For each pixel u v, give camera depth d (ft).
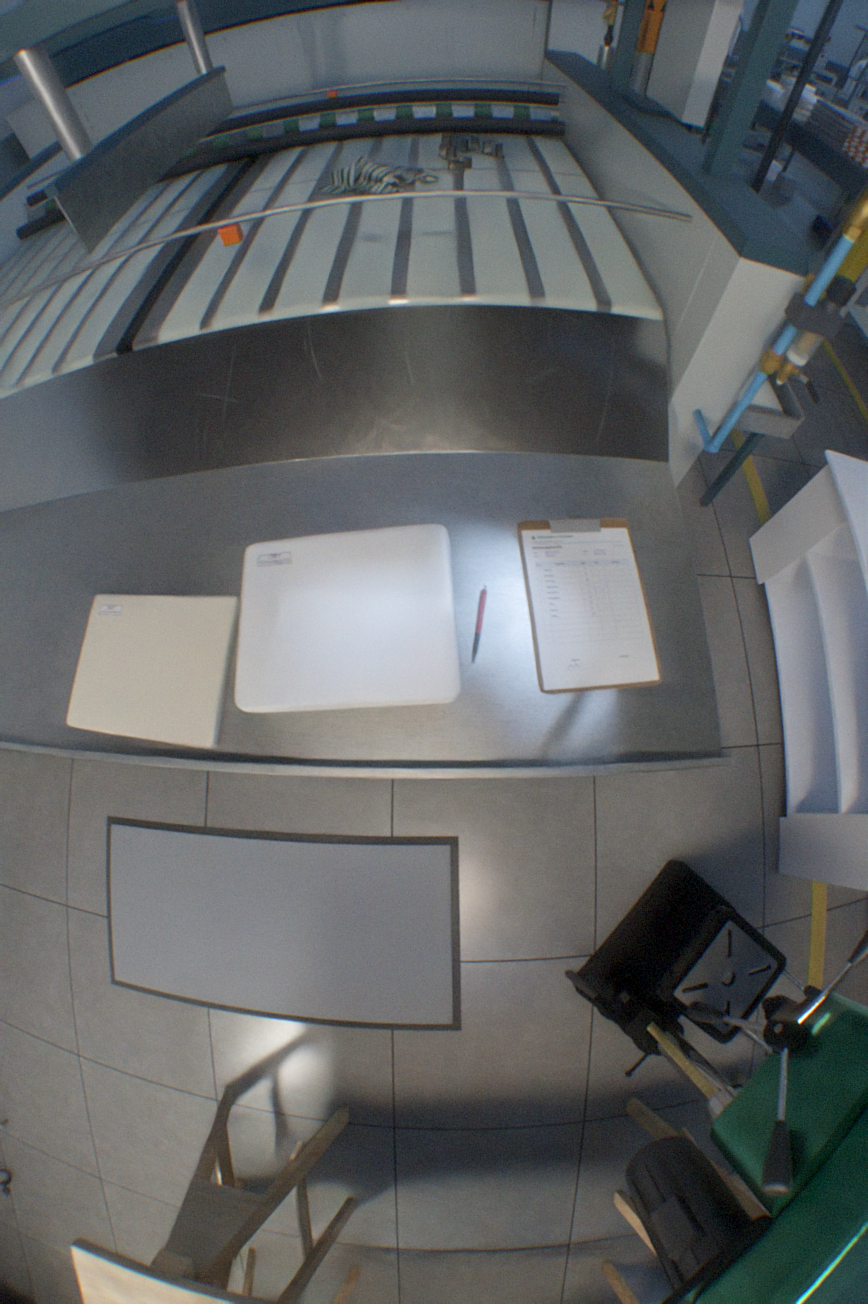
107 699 2.452
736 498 5.070
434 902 3.994
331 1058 3.598
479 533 2.721
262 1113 3.399
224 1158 2.605
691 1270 0.890
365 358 2.729
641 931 3.700
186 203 3.475
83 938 3.911
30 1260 2.378
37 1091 3.287
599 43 3.409
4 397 2.743
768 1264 0.725
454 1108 3.416
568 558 2.646
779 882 3.862
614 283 2.617
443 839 4.168
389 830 4.215
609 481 2.804
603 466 2.837
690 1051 2.280
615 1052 3.508
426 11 3.274
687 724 2.376
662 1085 3.351
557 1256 2.731
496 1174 3.150
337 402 2.816
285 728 2.451
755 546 4.751
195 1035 3.644
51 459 2.911
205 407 2.824
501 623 2.566
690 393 2.801
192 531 2.818
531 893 4.009
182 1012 3.715
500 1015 3.693
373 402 2.813
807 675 4.237
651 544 2.673
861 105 9.305
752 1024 1.769
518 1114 3.367
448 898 4.000
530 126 3.496
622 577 2.605
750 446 3.888
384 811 4.265
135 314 2.800
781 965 2.620
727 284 1.913
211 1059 3.570
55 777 4.414
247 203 3.286
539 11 3.185
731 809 4.109
